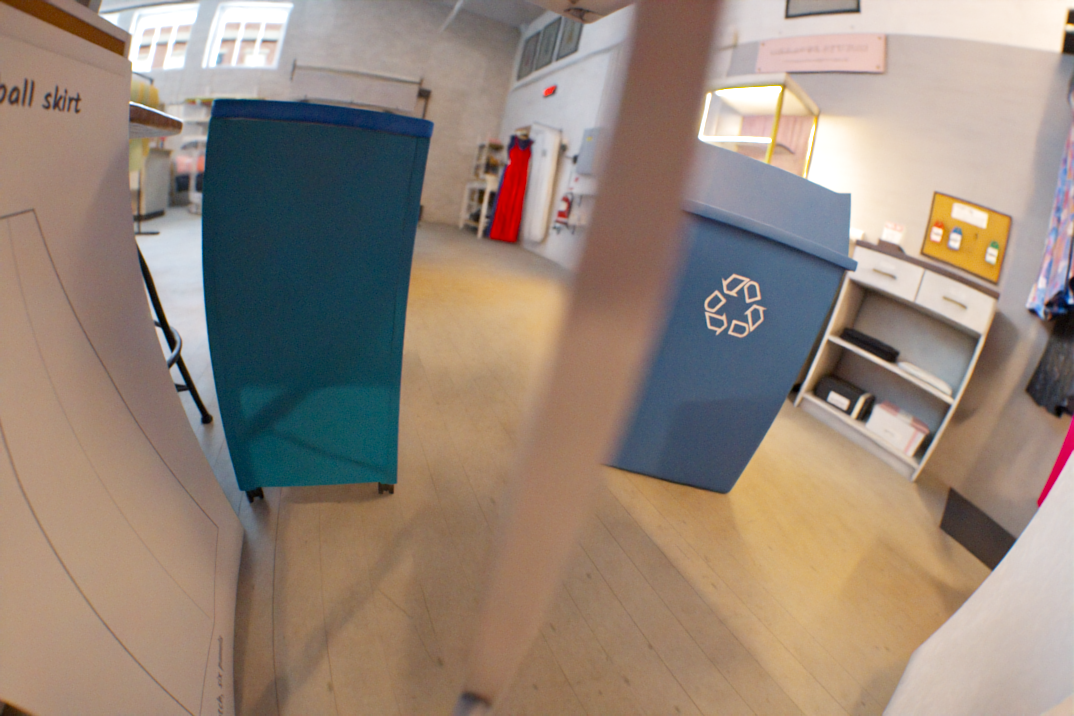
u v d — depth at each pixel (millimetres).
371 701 354
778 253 702
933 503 992
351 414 591
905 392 1411
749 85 1722
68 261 185
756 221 674
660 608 590
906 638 458
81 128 165
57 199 155
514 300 2440
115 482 231
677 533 787
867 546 771
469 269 3118
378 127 429
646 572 670
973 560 652
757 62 2020
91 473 196
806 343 751
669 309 798
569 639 514
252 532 540
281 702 304
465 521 718
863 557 730
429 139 465
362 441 621
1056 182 529
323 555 553
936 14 798
